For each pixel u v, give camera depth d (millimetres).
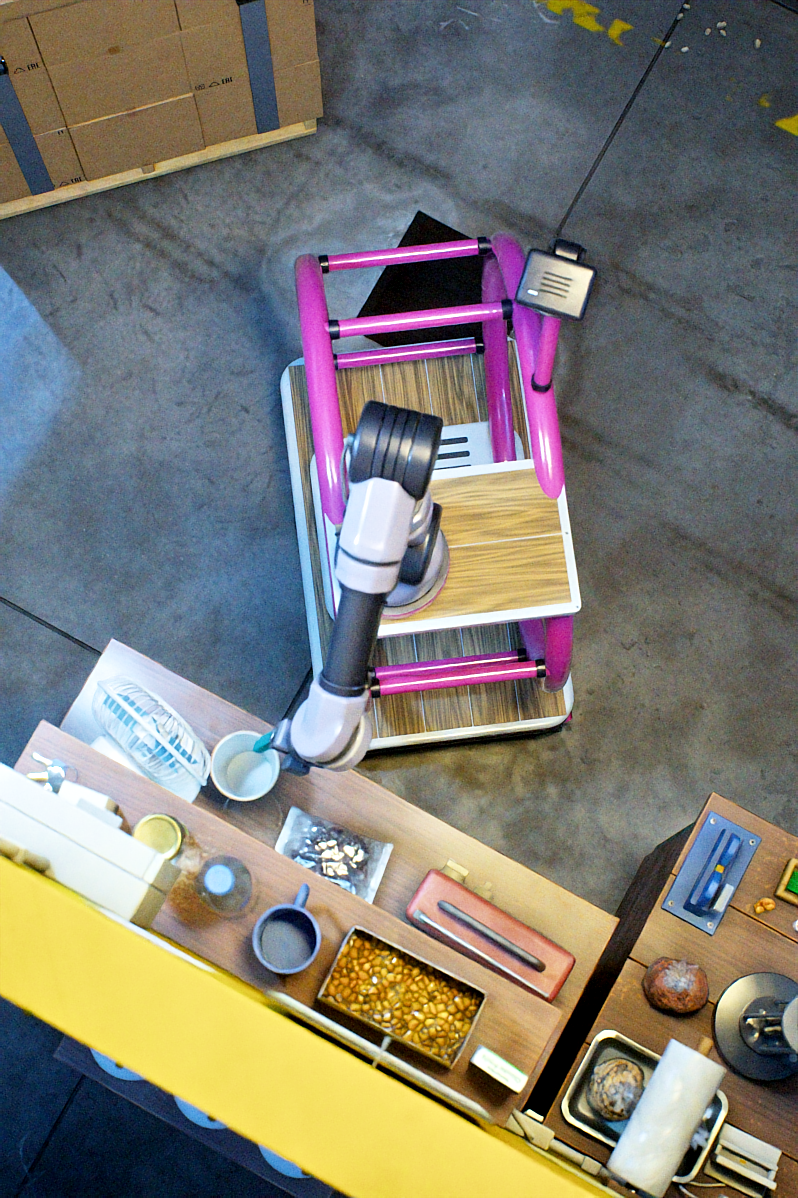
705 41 4474
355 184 4401
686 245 4378
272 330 4333
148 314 4339
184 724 2909
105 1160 3988
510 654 3785
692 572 4233
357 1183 1940
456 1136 1949
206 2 3710
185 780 3135
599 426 4295
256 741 2927
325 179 4403
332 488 3210
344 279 4357
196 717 3178
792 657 4198
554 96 4445
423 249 3596
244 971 2716
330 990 2672
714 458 4282
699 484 4271
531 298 2845
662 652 4198
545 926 3116
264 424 4291
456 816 4128
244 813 3148
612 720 4169
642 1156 2704
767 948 3171
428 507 2864
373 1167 1943
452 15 4482
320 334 3278
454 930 2971
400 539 2577
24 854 2167
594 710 4173
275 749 2818
